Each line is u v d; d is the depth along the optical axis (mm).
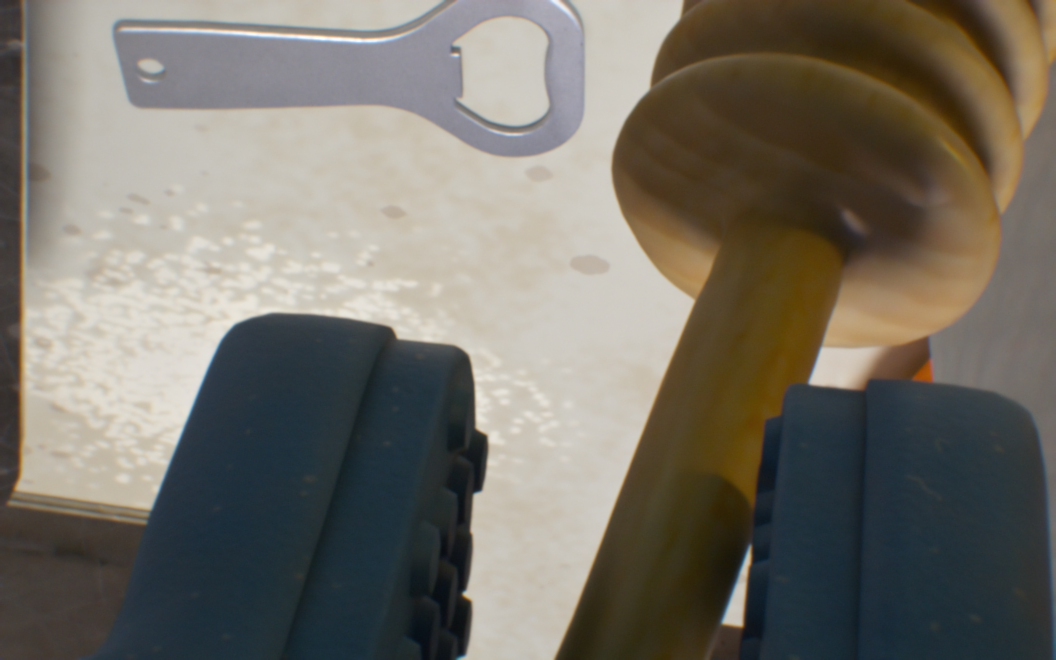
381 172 458
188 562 85
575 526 547
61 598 578
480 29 428
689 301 484
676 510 103
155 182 464
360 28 430
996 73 114
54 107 449
